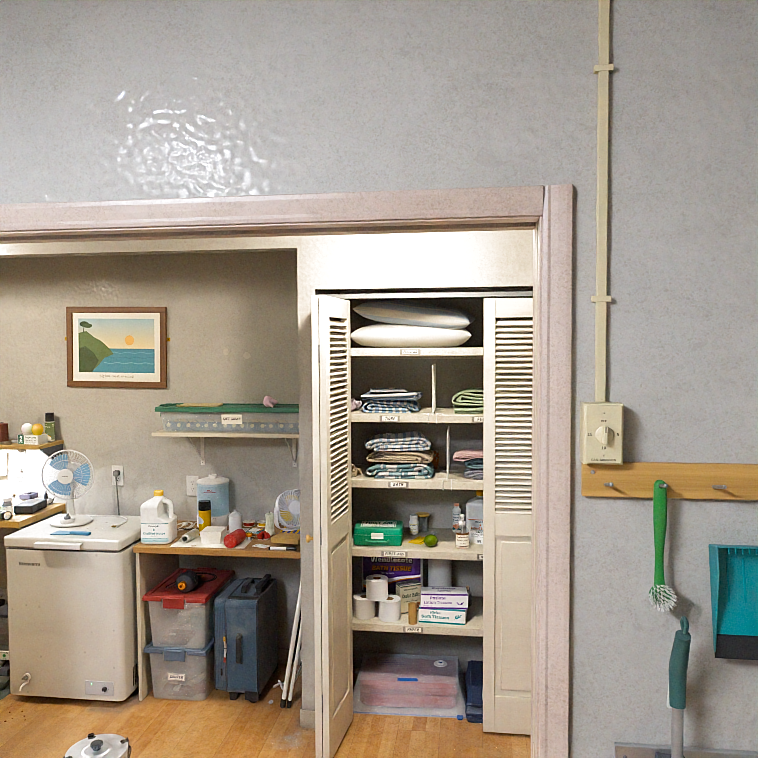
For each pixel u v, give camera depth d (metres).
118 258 3.914
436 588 3.456
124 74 1.490
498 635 3.149
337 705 3.067
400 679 3.402
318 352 2.845
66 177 1.518
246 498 3.882
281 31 1.440
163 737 3.165
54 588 3.420
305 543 3.206
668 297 1.364
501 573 3.130
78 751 1.832
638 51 1.350
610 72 1.356
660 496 1.341
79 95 1.505
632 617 1.403
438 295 3.103
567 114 1.373
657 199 1.358
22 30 1.515
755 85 1.325
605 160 1.354
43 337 3.997
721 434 1.363
